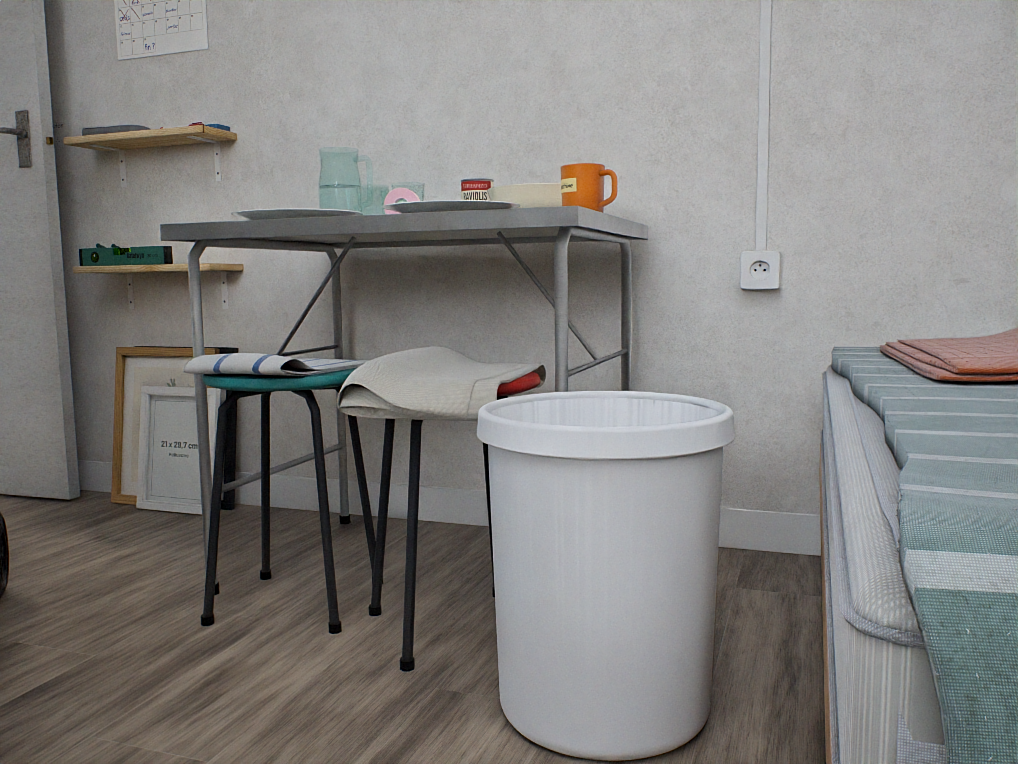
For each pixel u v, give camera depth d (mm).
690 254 1909
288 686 1314
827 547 1014
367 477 2258
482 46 2015
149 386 2355
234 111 2264
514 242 1993
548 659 1086
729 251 1880
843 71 1762
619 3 1898
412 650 1364
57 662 1408
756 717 1200
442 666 1374
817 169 1801
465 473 2160
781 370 1873
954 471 630
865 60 1746
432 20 2049
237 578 1796
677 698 1090
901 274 1770
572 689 1076
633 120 1917
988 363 1120
